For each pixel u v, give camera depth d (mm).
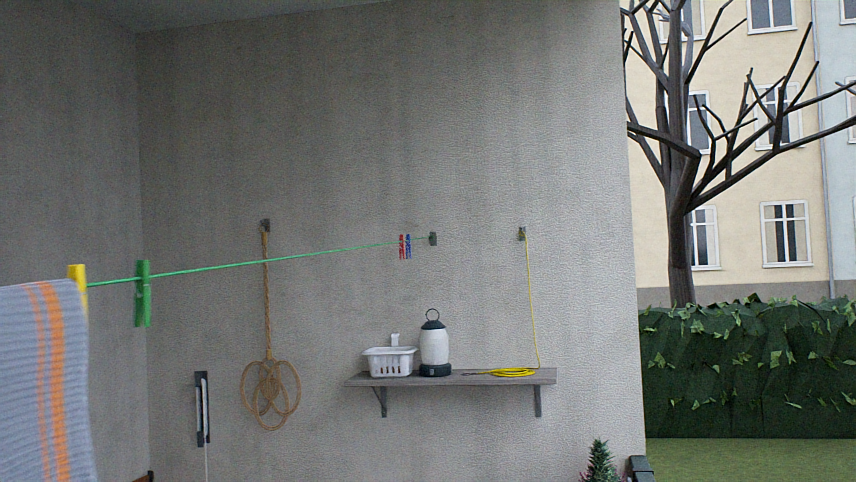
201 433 2407
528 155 2242
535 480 2214
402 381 2104
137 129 2527
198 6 2317
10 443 527
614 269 2179
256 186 2432
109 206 2349
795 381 5785
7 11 1959
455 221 2285
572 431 2194
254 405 2385
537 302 2225
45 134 2077
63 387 586
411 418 2300
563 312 2208
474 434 2257
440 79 2307
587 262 2196
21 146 1982
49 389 570
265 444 2403
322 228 2379
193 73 2492
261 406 2409
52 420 572
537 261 2228
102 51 2357
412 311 2308
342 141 2371
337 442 2350
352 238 2356
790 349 5802
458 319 2276
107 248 2327
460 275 2278
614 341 2174
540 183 2232
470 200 2277
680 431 5931
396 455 2308
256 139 2436
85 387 613
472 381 2061
